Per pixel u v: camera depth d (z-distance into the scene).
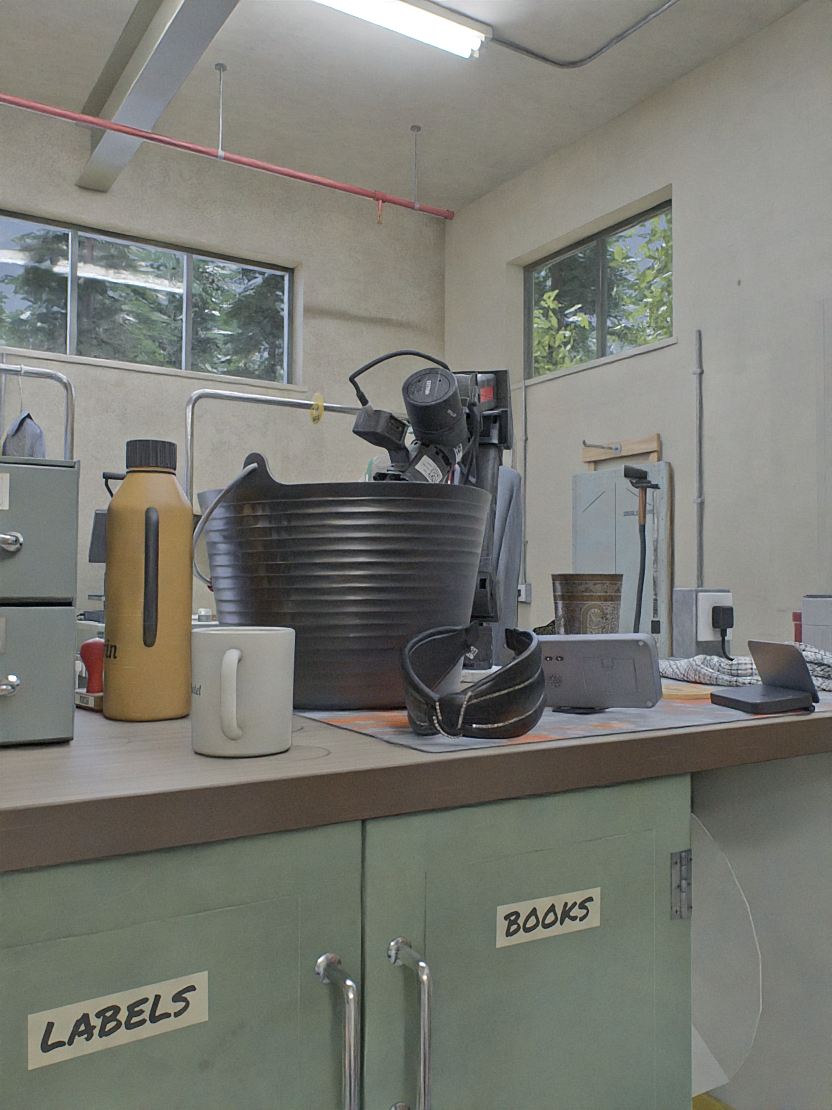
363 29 3.731
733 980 1.375
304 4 3.573
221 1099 0.606
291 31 3.747
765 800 1.459
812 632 1.478
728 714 0.919
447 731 0.730
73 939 0.560
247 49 3.875
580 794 0.780
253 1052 0.618
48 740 0.720
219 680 0.676
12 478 0.703
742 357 3.754
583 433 4.546
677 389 4.041
